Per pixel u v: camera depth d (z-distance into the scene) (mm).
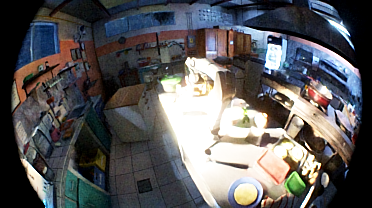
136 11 2577
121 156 1490
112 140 1782
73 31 1153
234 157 554
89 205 386
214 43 3762
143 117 1565
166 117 1992
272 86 1814
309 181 203
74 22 1051
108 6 1595
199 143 673
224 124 800
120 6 1934
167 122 1874
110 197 805
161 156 1528
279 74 1806
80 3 718
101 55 2798
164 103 1121
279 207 183
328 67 1014
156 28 3197
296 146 476
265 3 1983
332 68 905
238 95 2635
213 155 588
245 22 1972
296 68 2284
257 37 5151
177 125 835
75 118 963
